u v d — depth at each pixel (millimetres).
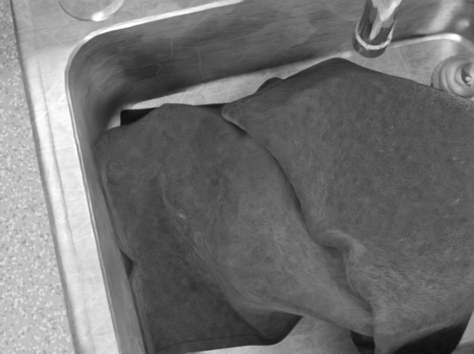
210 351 969
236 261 862
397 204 920
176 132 915
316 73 929
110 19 873
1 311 809
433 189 910
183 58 969
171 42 928
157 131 911
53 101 853
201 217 899
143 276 973
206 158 920
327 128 905
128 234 958
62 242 820
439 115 902
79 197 831
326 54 1043
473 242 875
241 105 915
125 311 878
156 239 966
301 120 890
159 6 876
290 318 949
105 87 972
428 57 1049
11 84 860
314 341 971
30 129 849
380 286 870
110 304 811
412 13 993
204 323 972
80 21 873
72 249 819
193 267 965
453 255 880
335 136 910
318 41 1007
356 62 1047
